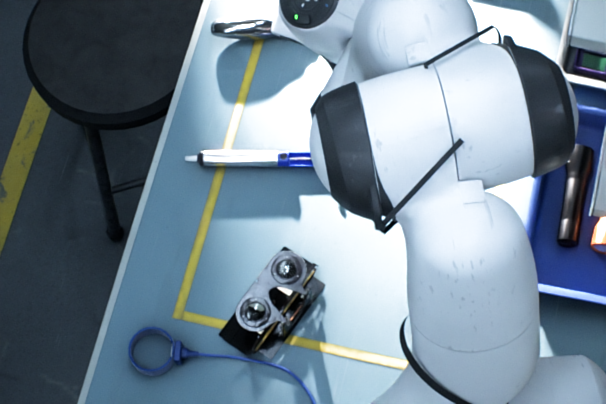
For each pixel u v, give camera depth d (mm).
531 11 1926
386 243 1817
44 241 2700
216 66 1928
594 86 1844
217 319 1795
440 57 1193
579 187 1793
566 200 1791
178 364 1771
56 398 2582
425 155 1162
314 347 1772
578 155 1803
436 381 1255
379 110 1168
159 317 1801
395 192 1173
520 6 1930
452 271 1153
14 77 2837
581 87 1878
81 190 2734
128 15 2300
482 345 1198
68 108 2253
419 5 1223
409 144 1160
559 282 1776
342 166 1170
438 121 1158
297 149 1874
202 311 1800
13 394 2591
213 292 1809
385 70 1247
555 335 1755
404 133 1160
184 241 1837
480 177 1179
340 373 1757
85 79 2264
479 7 1934
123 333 1797
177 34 2282
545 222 1807
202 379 1767
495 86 1165
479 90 1164
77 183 2740
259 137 1884
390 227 1242
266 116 1895
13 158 2769
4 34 2876
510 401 1334
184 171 1874
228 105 1905
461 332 1189
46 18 2313
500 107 1159
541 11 1925
